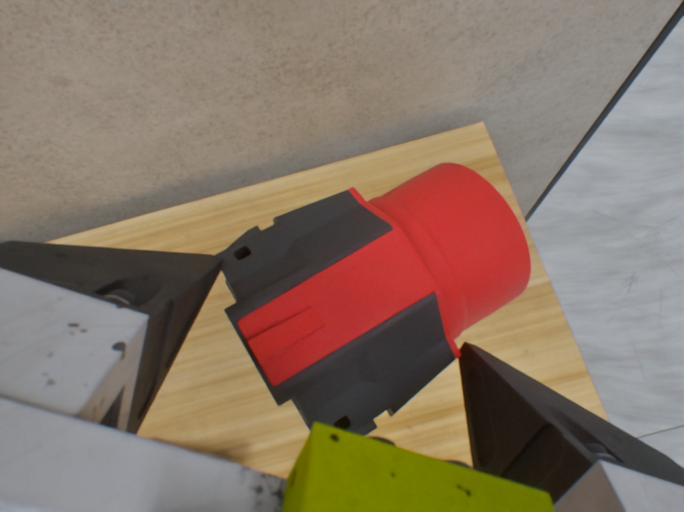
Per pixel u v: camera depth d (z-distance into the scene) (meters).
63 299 0.065
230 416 0.306
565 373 0.294
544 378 0.295
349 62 0.283
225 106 0.292
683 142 1.289
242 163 0.355
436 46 0.289
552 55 0.326
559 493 0.084
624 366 1.128
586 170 1.292
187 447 0.303
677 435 1.072
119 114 0.276
